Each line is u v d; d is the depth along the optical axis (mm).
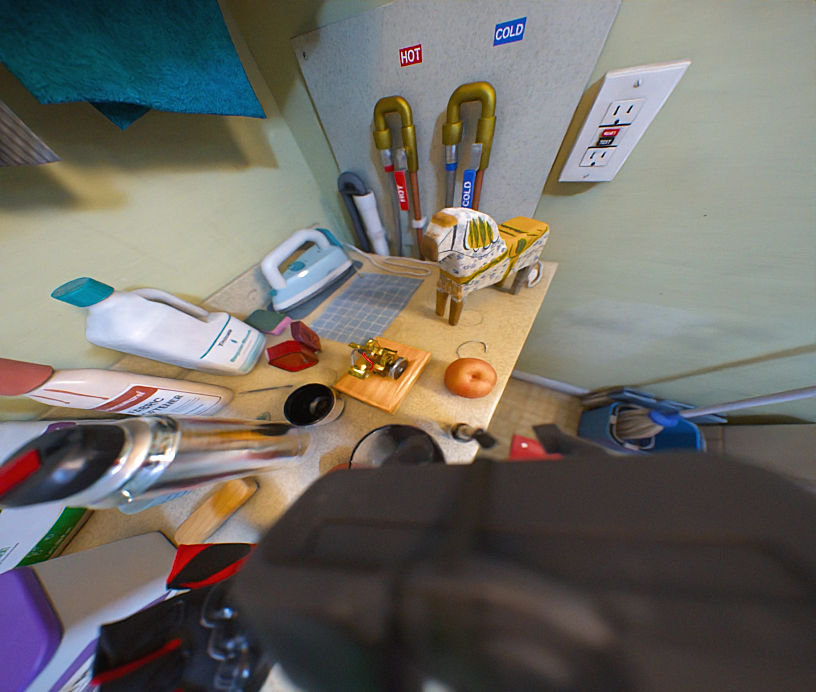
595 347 722
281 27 325
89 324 280
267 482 322
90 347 363
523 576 52
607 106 256
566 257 477
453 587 52
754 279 379
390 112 340
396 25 274
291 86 388
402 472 117
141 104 228
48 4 176
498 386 350
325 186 558
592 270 481
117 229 333
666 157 293
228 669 145
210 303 464
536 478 90
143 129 314
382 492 106
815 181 265
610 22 220
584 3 216
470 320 436
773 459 624
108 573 231
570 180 332
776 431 648
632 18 220
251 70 377
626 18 221
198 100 259
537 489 85
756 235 328
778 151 256
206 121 360
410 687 60
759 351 501
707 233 348
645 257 415
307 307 530
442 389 362
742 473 70
